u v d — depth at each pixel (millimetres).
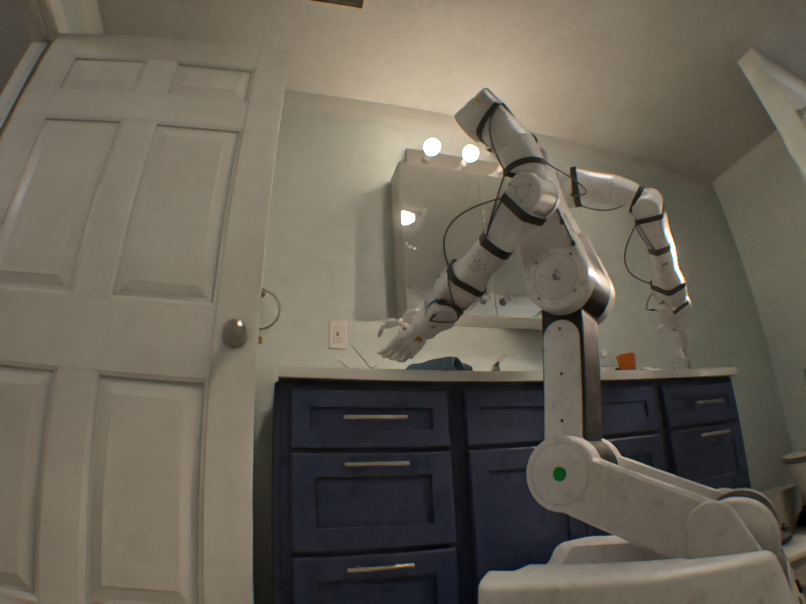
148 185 1226
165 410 1017
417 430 1184
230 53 1505
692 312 2396
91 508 881
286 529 1018
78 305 1037
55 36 1343
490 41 2000
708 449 1406
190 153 1302
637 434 1369
